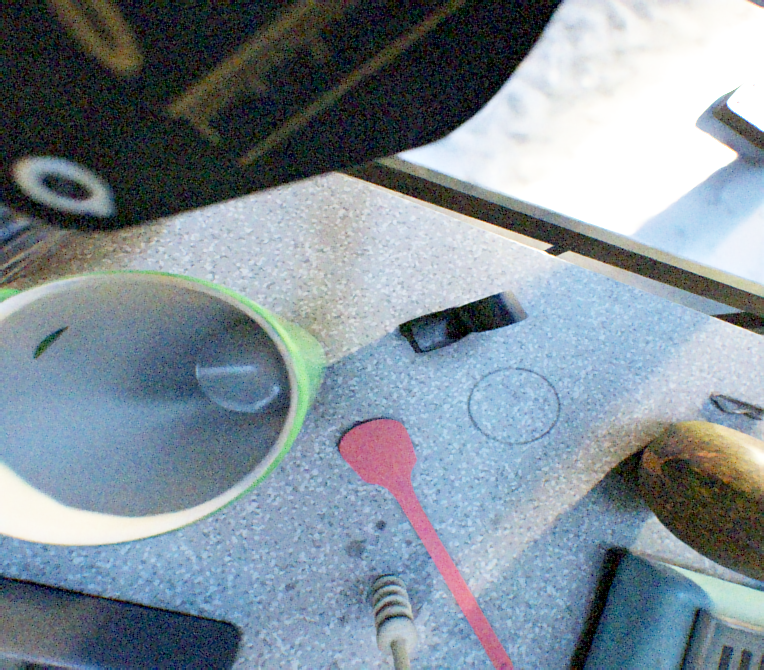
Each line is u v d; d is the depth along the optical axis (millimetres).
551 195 222
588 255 270
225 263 154
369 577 142
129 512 58
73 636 108
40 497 56
